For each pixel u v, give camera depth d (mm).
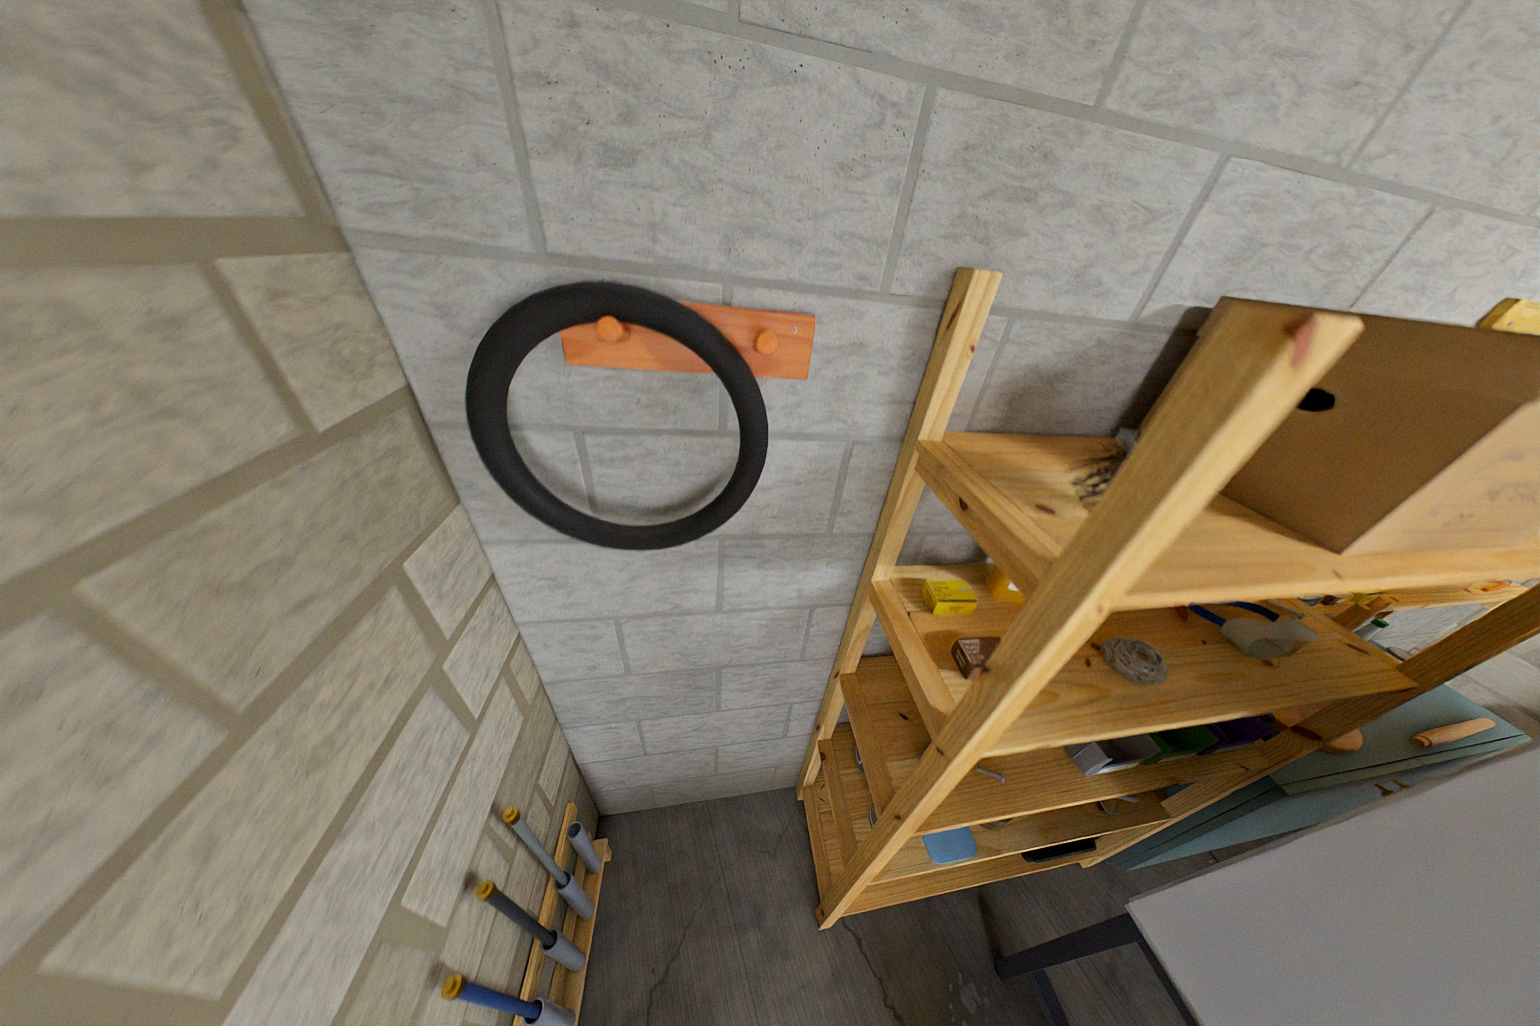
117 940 265
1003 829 1105
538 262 469
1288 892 594
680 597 838
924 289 560
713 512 628
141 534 277
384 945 484
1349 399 478
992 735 520
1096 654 740
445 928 596
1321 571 452
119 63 267
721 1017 1093
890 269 538
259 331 350
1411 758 1142
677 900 1274
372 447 467
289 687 375
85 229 253
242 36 338
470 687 657
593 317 453
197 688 308
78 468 249
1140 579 401
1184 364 645
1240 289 641
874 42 409
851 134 448
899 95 436
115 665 265
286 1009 371
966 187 497
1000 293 581
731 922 1246
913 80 432
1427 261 670
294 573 378
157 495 285
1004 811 816
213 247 318
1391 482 449
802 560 837
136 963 273
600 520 625
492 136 402
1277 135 522
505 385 483
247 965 341
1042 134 479
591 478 643
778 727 1259
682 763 1291
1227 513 550
